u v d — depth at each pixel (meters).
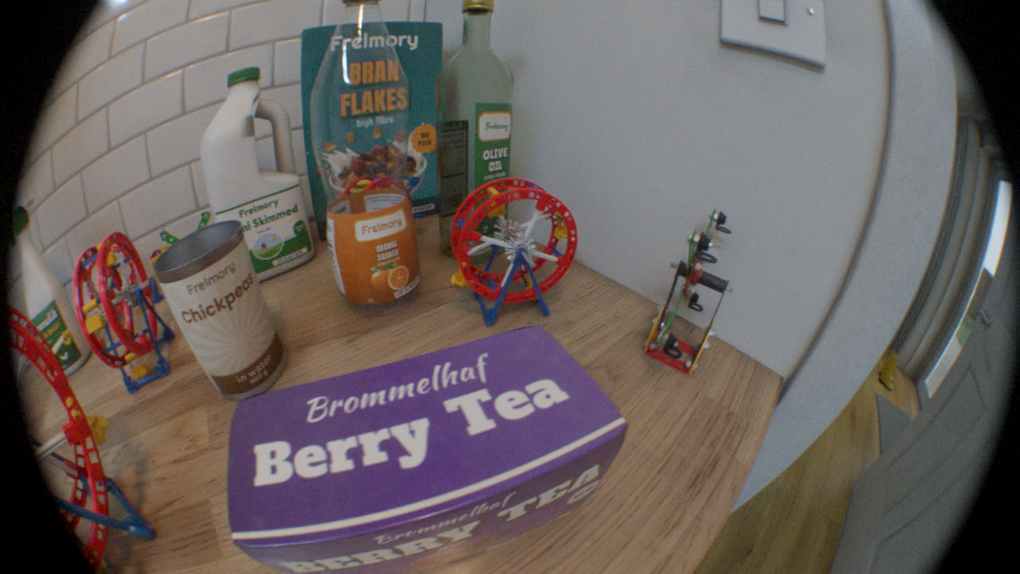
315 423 0.090
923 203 0.073
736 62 0.161
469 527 0.085
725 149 0.201
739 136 0.188
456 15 0.358
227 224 0.168
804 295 0.184
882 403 1.005
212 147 0.197
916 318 1.071
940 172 0.052
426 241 0.394
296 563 0.059
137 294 0.140
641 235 0.292
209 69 0.226
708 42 0.169
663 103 0.224
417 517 0.069
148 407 0.128
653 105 0.232
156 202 0.249
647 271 0.300
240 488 0.061
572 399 0.109
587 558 0.114
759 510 0.769
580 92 0.280
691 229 0.250
